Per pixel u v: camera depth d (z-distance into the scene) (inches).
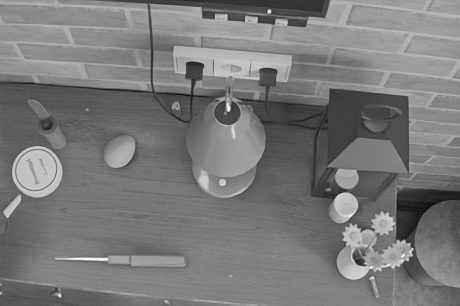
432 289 87.11
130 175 56.77
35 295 75.44
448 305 86.46
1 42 51.83
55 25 48.53
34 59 54.31
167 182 56.63
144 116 58.37
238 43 49.00
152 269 54.42
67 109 58.47
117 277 54.17
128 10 45.71
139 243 55.04
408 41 46.35
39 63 55.09
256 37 48.10
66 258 53.44
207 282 54.17
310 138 57.98
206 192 55.97
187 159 57.26
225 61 50.10
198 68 50.91
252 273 54.44
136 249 54.89
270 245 55.16
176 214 55.83
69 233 55.19
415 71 50.70
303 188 56.64
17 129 57.86
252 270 54.52
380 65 50.32
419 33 45.06
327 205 56.23
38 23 48.08
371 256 46.01
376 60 49.58
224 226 55.58
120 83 58.10
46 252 54.66
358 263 54.58
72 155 57.22
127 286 53.96
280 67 50.27
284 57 49.84
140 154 57.33
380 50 47.83
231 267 54.57
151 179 56.69
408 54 48.25
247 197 56.35
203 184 55.88
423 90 53.80
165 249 54.93
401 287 87.18
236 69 51.96
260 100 59.08
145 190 56.40
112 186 56.46
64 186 56.39
